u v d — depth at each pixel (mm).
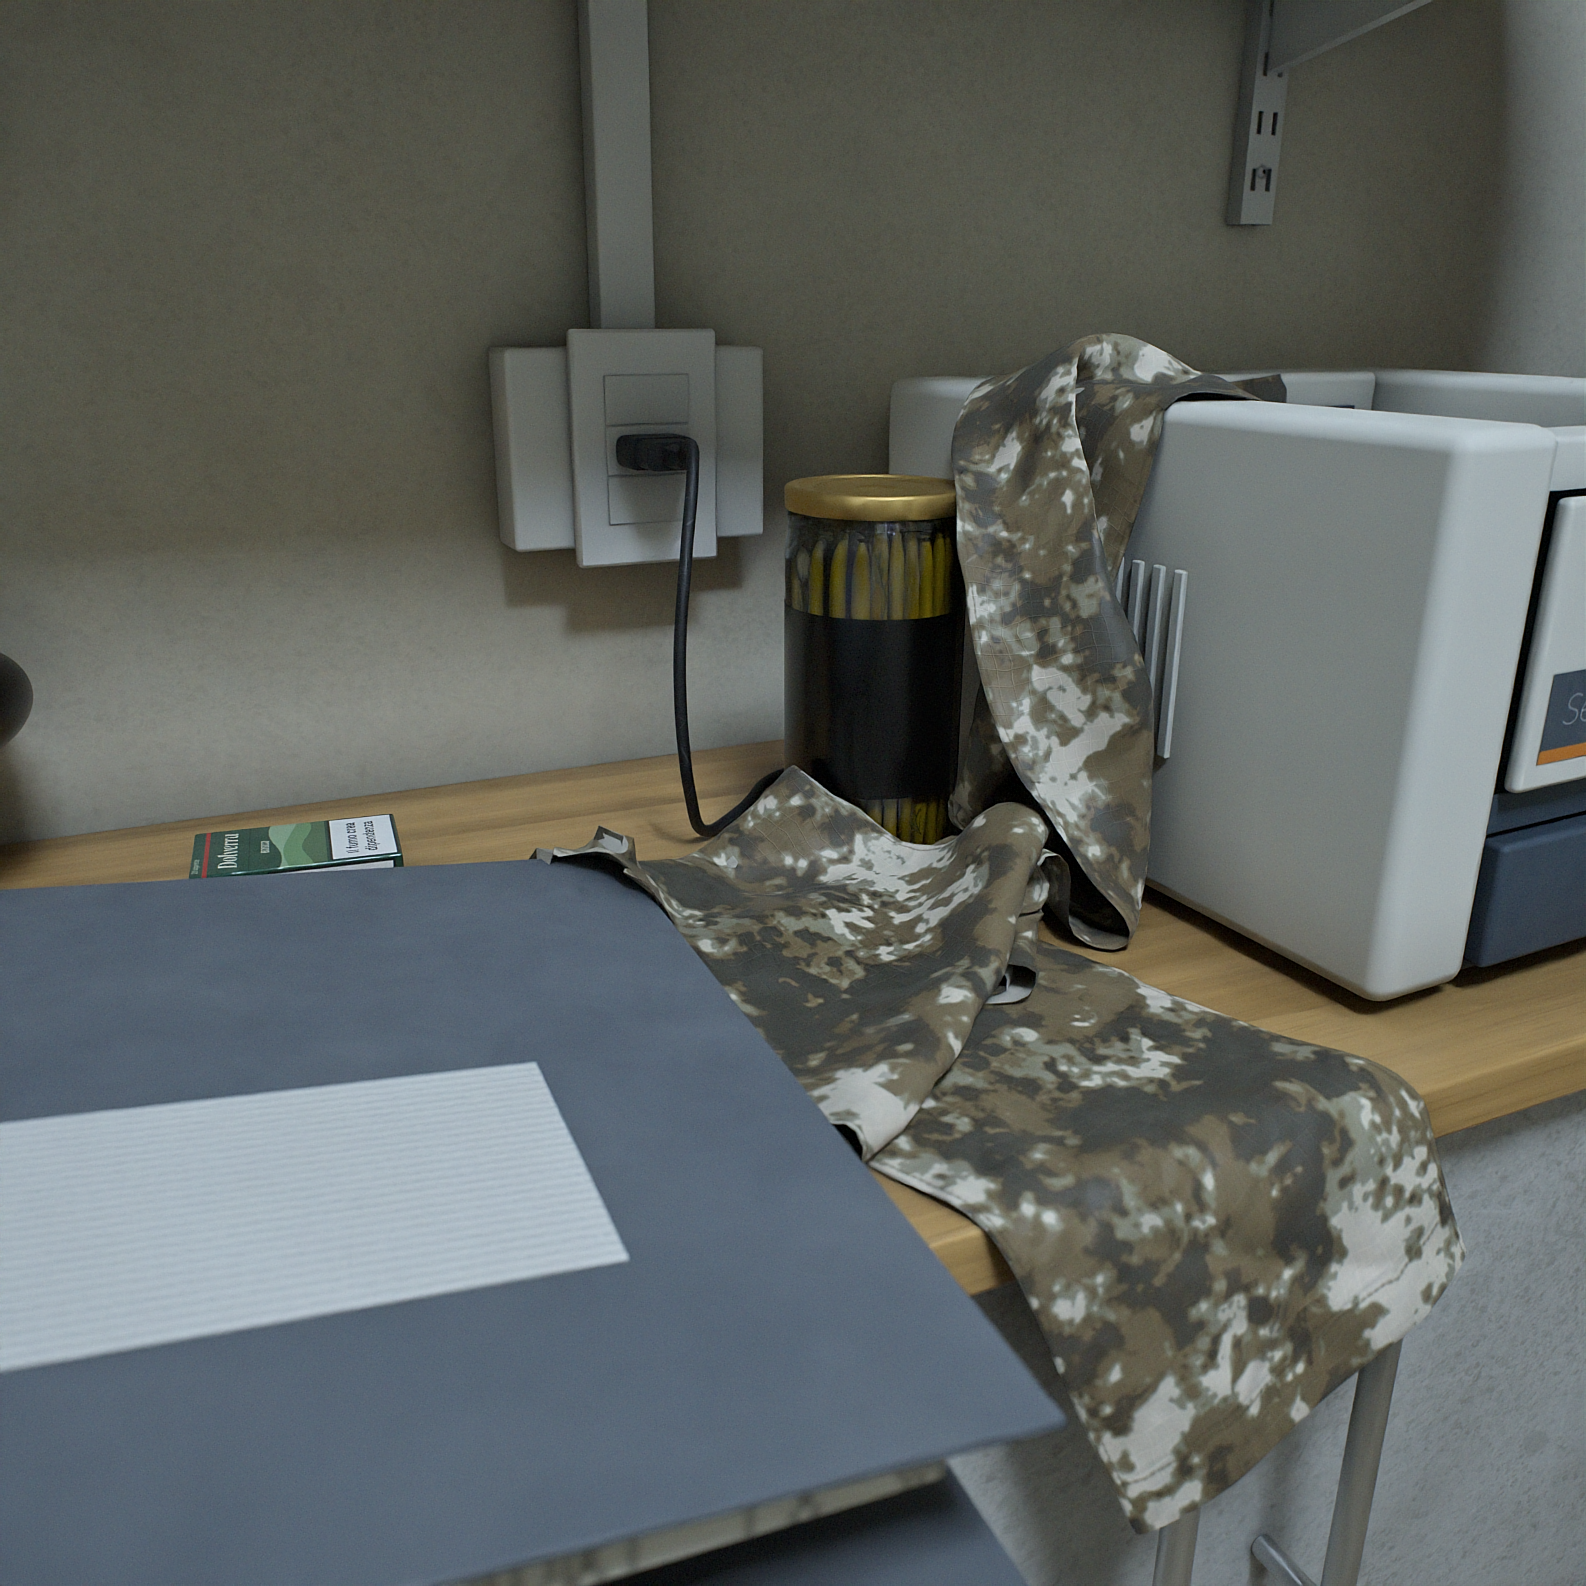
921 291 806
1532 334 1029
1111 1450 429
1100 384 608
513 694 774
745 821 637
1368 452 481
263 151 642
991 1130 448
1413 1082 481
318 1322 277
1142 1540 522
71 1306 274
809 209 762
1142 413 575
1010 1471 476
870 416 816
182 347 652
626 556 733
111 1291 279
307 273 665
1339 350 954
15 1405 249
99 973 410
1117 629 569
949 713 640
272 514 691
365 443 700
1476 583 469
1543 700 499
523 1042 393
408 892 488
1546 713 502
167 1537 225
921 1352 284
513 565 752
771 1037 494
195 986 407
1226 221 882
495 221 695
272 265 658
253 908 463
